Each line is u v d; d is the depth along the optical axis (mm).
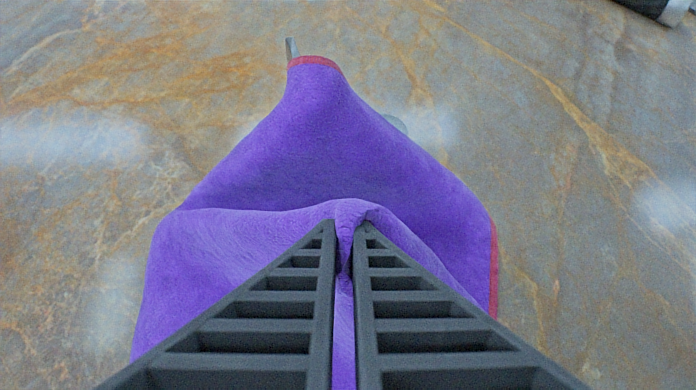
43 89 272
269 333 74
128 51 294
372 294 86
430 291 87
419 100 279
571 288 214
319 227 118
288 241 143
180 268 197
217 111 266
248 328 75
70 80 277
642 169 258
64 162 241
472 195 224
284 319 77
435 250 219
